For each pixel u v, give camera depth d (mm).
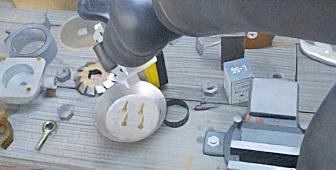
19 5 1180
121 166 884
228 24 266
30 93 937
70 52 1079
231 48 937
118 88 958
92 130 941
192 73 1005
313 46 996
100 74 1029
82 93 986
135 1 396
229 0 231
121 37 418
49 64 1062
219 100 954
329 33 171
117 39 510
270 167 654
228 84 904
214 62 1017
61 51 1084
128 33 405
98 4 572
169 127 927
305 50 993
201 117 933
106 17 573
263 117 785
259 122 779
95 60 1056
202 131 913
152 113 936
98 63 1024
